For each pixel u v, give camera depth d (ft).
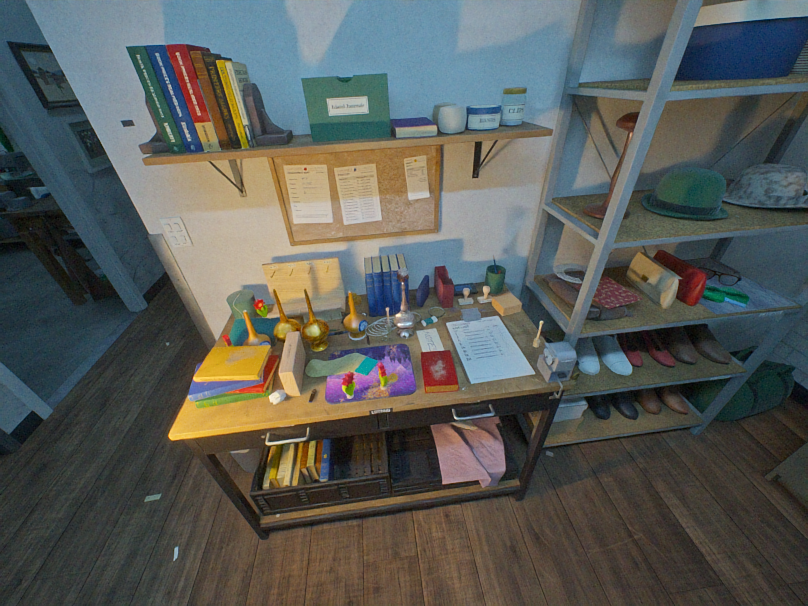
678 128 3.926
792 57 2.547
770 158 4.113
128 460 5.658
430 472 4.435
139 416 6.403
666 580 4.028
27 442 6.043
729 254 5.155
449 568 4.225
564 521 4.598
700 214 3.323
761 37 2.469
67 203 7.537
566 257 4.825
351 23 3.023
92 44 2.901
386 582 4.140
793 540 4.296
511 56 3.314
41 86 7.038
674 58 2.257
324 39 3.066
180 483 5.289
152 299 9.881
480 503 4.838
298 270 4.189
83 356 7.920
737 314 3.890
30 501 5.168
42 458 5.765
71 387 7.116
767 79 2.488
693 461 5.192
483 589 4.040
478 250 4.581
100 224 8.287
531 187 4.139
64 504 5.106
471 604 3.932
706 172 3.310
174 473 5.430
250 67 3.122
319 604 3.997
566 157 3.971
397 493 4.446
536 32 3.223
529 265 4.598
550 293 4.405
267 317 4.280
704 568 4.105
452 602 3.955
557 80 3.485
